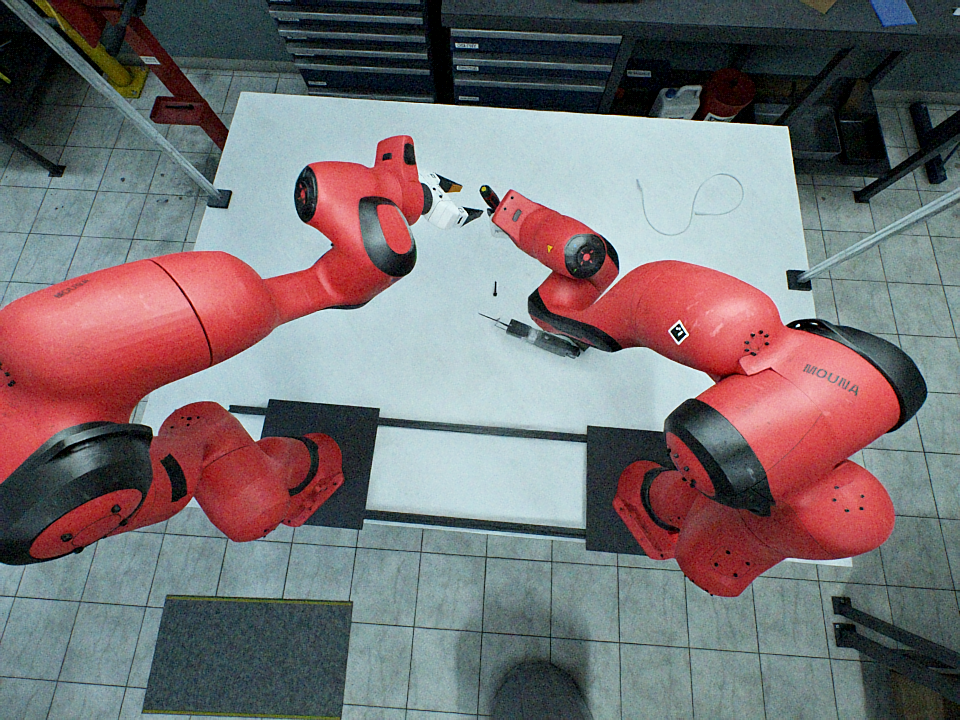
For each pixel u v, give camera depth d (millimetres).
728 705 1579
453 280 1095
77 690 1600
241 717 1575
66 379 273
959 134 1722
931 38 1326
